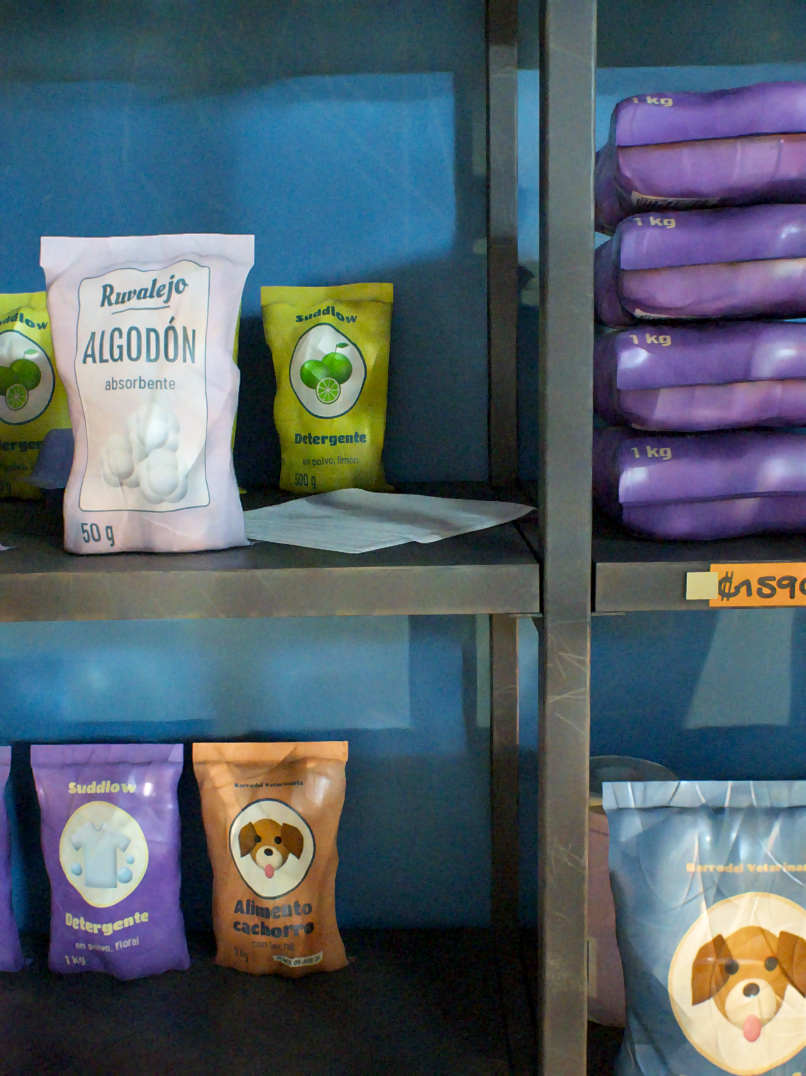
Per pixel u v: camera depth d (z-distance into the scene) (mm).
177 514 561
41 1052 813
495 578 524
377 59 872
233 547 590
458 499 727
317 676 964
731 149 525
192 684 966
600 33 867
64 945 902
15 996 887
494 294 860
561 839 546
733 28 865
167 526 564
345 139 883
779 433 570
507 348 867
